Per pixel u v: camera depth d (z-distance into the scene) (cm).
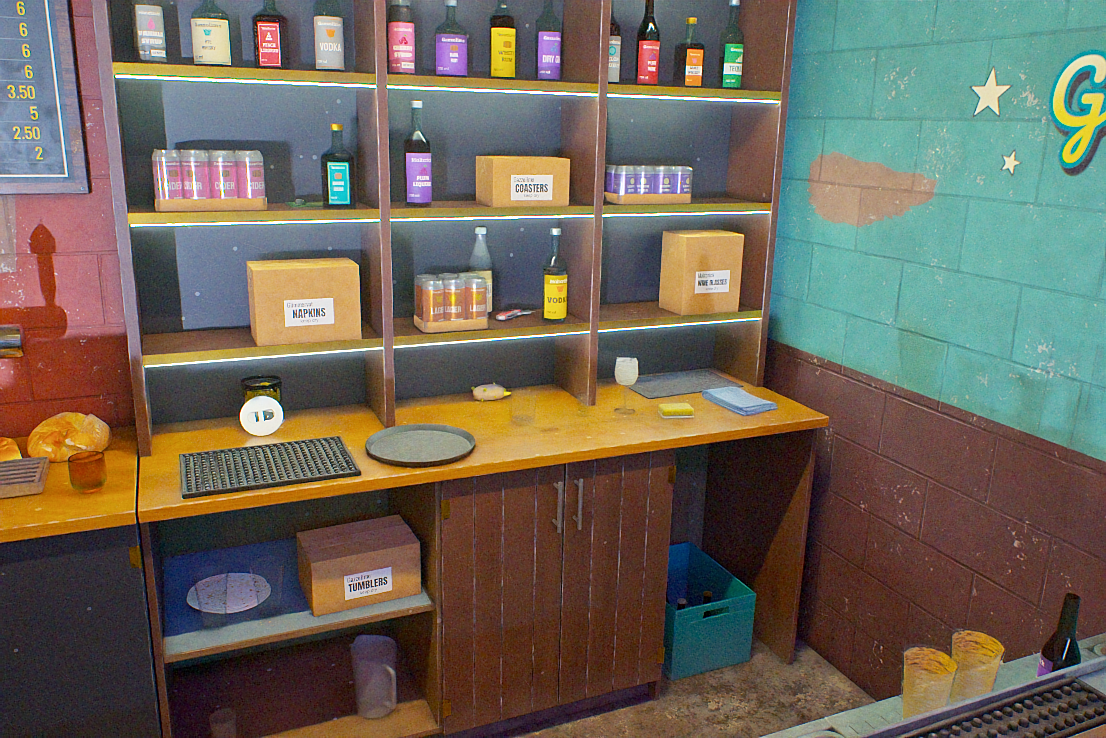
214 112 242.0
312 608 237.6
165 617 235.1
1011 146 225.0
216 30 227.1
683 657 294.7
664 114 296.7
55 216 234.3
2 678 200.5
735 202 294.2
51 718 207.2
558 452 242.2
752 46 293.3
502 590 248.6
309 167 255.5
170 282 248.3
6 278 233.3
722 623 298.0
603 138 261.0
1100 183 204.5
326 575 235.5
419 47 259.4
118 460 229.1
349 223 264.1
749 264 304.8
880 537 279.5
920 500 262.9
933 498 258.3
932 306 252.7
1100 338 207.6
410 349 281.6
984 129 231.9
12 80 221.2
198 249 249.1
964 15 234.6
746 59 296.8
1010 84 223.8
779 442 299.7
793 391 313.0
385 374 252.3
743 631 302.8
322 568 234.5
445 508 234.6
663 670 299.5
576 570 257.0
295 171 254.3
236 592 245.2
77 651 205.7
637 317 286.0
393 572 244.3
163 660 218.6
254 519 275.6
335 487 218.3
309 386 271.6
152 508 202.1
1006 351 231.4
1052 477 222.2
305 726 252.8
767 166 291.3
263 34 231.6
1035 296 222.3
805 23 291.4
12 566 195.4
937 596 260.0
